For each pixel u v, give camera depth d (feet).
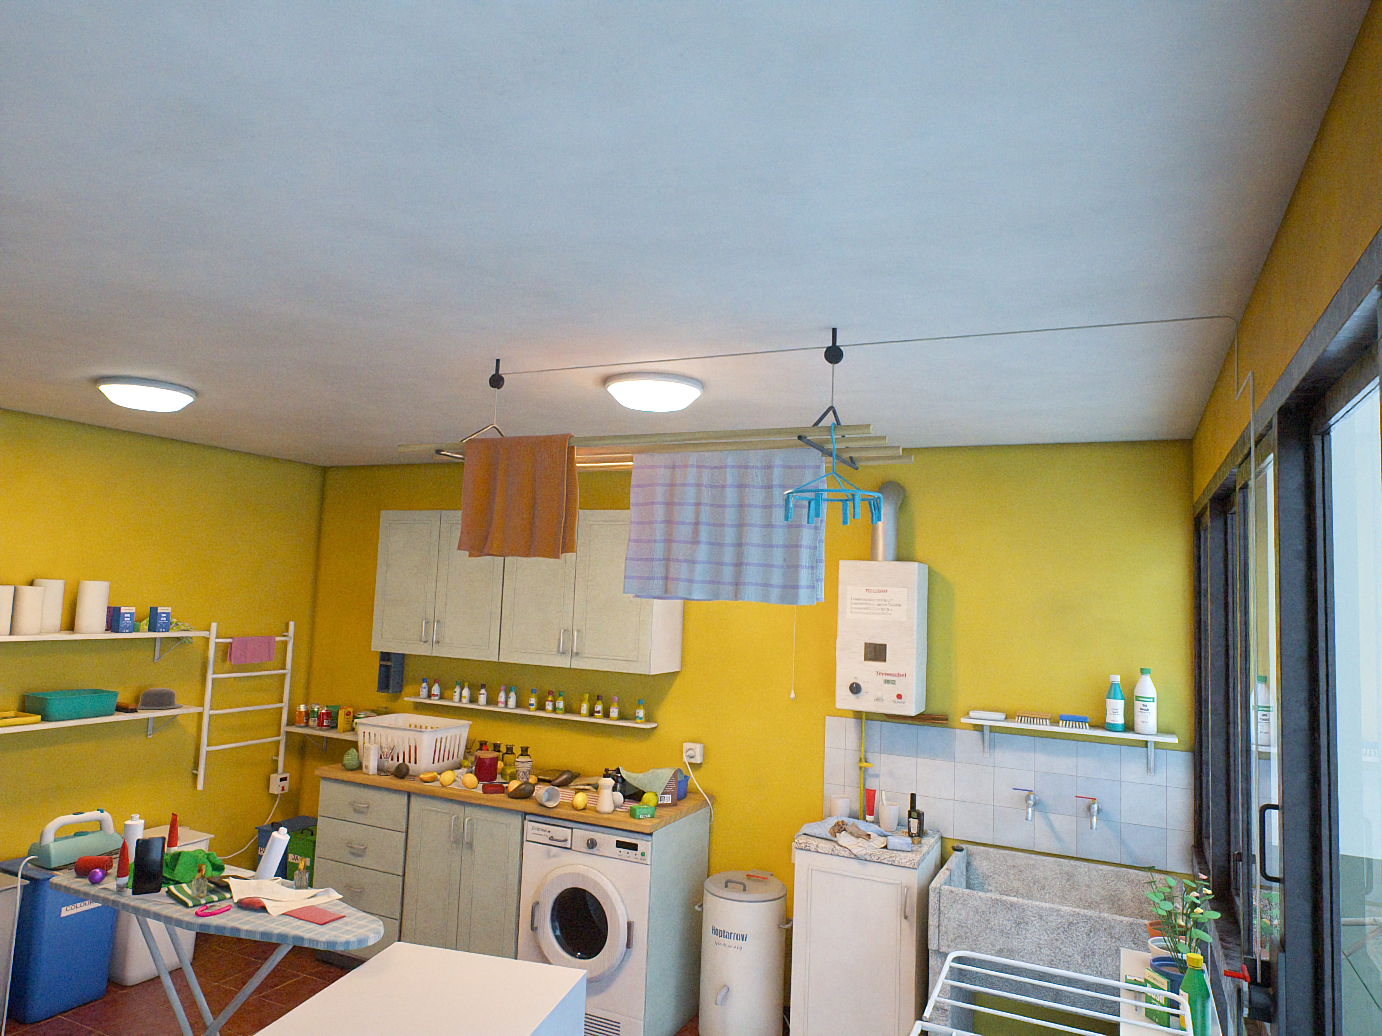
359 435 13.433
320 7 3.378
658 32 3.445
